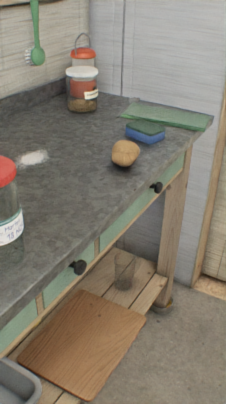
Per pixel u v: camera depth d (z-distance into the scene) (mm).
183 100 1386
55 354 1179
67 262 658
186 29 1262
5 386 1074
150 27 1324
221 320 1588
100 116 1205
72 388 1075
